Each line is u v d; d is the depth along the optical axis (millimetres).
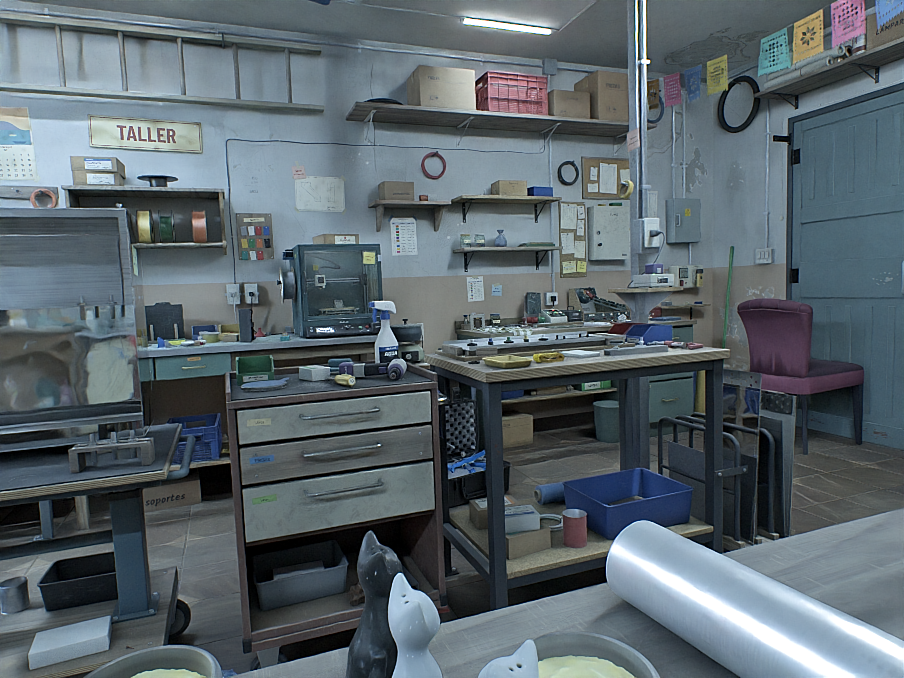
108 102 3170
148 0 3045
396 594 374
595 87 3907
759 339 3648
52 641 1404
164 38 3202
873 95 3478
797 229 3997
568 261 4224
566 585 2072
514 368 1698
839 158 3708
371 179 3698
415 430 1643
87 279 1691
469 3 3211
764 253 4200
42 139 3077
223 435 3407
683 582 462
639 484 2268
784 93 3872
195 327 3318
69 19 3083
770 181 4163
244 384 1645
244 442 1484
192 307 3385
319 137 3570
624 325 2373
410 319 3851
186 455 1579
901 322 3431
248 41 3303
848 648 358
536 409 4229
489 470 1697
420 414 1645
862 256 3615
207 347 2850
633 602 511
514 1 3208
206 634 1856
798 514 2607
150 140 3246
